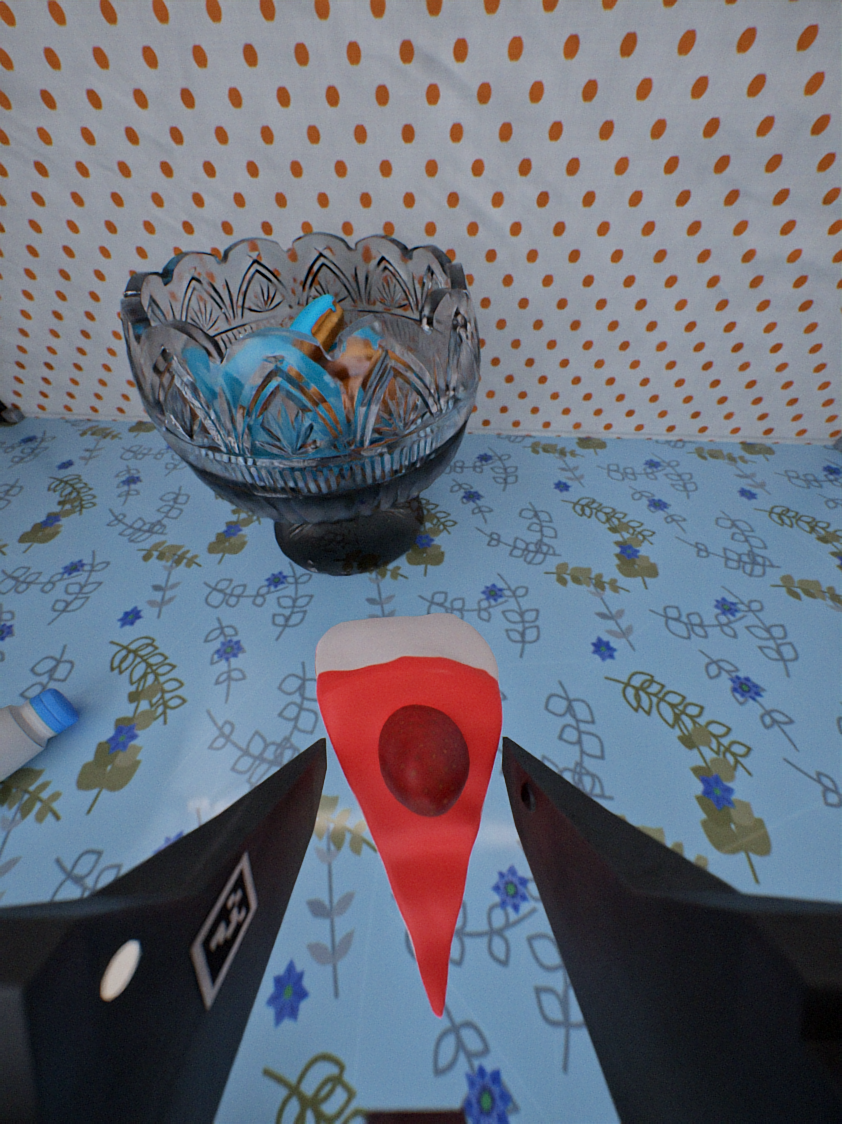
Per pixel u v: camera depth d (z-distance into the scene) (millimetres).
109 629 406
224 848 66
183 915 54
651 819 294
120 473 576
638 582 436
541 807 84
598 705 349
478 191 407
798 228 410
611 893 61
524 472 565
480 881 272
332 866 279
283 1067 222
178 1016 53
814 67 332
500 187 403
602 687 360
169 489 551
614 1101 62
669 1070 51
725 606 414
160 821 298
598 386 555
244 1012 69
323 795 307
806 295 454
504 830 291
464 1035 229
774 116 354
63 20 345
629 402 570
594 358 526
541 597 425
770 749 325
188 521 508
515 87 352
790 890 268
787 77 337
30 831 295
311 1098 215
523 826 94
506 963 247
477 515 509
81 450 614
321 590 434
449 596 427
